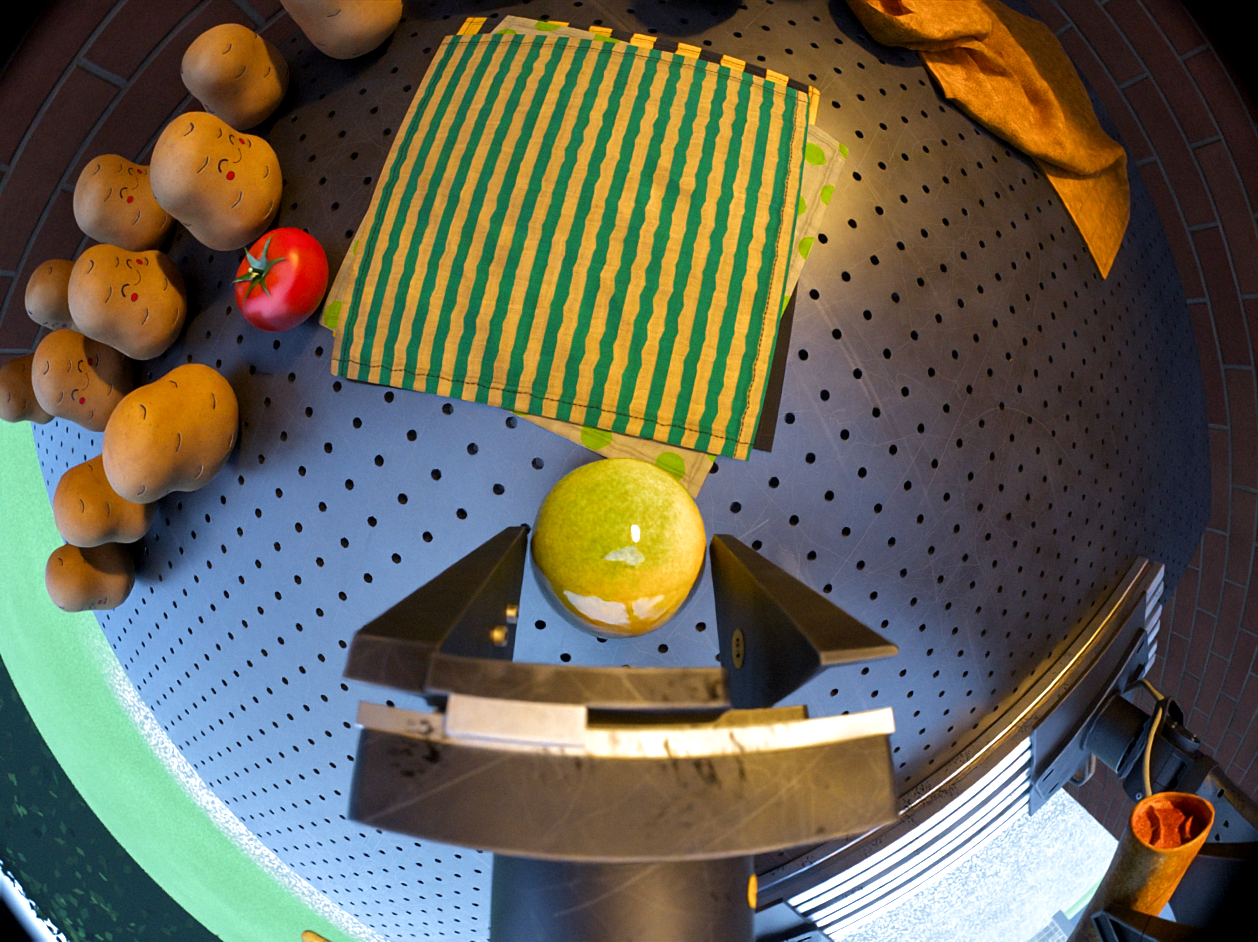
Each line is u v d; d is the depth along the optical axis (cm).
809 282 22.5
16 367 13.4
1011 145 20.8
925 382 23.4
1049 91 16.2
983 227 21.9
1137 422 24.4
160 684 25.5
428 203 20.9
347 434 23.0
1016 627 26.4
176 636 24.7
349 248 21.3
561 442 23.4
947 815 25.1
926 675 26.5
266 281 17.3
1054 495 24.9
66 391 14.3
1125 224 21.0
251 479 23.2
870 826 5.7
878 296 22.7
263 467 23.1
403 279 21.5
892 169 21.4
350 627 24.7
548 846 5.6
